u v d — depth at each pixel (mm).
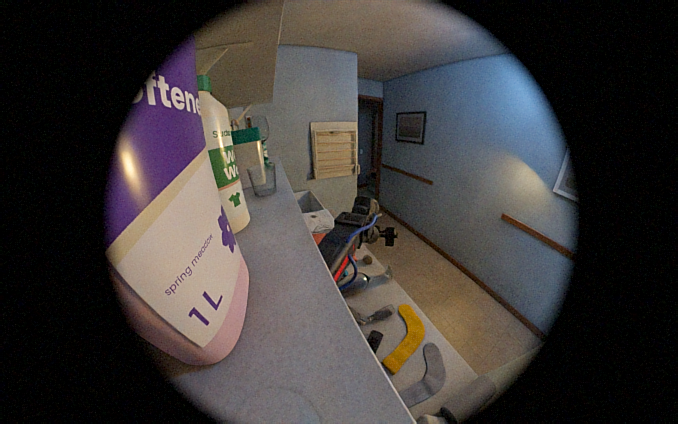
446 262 1913
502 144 1028
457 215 1715
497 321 1074
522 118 782
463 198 1592
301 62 1152
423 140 1900
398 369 359
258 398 55
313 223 1102
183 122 54
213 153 147
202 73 196
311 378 70
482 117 1116
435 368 340
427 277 1734
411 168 2276
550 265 762
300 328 99
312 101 1391
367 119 3665
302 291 128
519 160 923
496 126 1023
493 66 798
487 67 850
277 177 456
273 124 1360
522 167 913
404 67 1520
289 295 124
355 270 275
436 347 400
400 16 631
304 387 65
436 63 1243
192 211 64
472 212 1513
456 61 1078
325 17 687
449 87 1300
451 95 1322
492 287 1338
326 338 93
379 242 2373
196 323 54
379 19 695
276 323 101
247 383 62
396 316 530
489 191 1276
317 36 930
